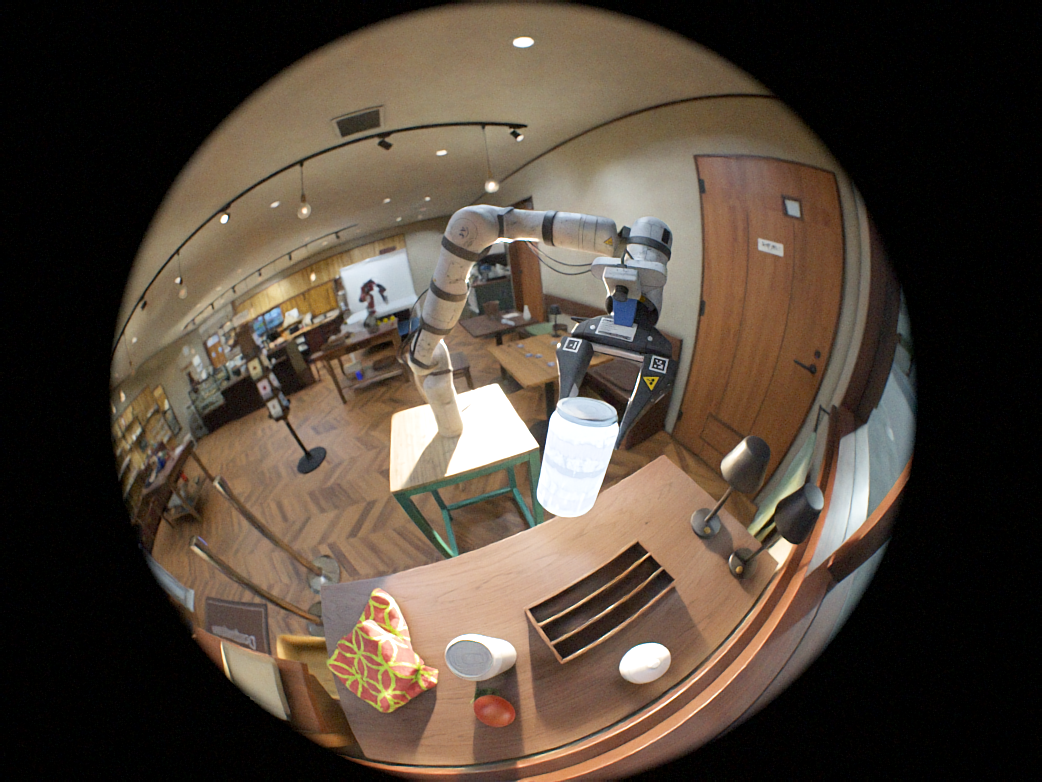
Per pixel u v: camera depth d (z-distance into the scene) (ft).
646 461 5.362
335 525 4.522
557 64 1.234
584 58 0.971
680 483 1.622
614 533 1.421
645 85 1.338
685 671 0.488
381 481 5.738
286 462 6.431
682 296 4.337
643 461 5.381
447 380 2.503
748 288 2.810
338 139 2.257
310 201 4.639
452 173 6.917
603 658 0.737
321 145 2.143
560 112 3.002
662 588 1.001
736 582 0.827
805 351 2.069
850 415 0.913
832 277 1.111
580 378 0.940
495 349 5.731
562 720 0.423
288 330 14.634
